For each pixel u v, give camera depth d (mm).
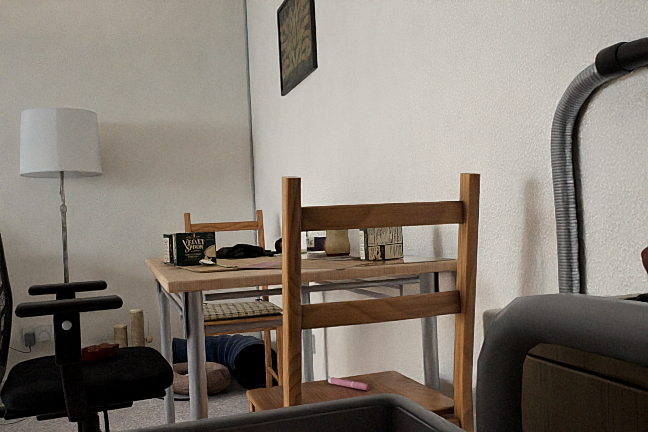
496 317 228
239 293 1321
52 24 3371
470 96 1403
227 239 3656
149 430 266
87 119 3082
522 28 1212
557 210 1082
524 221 1234
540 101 1171
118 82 3477
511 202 1273
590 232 1060
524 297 215
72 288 2025
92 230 3412
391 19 1784
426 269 1392
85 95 3418
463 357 1217
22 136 3015
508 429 231
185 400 2991
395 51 1768
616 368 220
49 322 3328
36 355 3303
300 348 1098
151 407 2907
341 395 1385
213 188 3637
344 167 2211
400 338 1819
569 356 243
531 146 1203
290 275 1073
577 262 1070
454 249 1501
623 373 217
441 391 1593
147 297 3499
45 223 3335
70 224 3376
